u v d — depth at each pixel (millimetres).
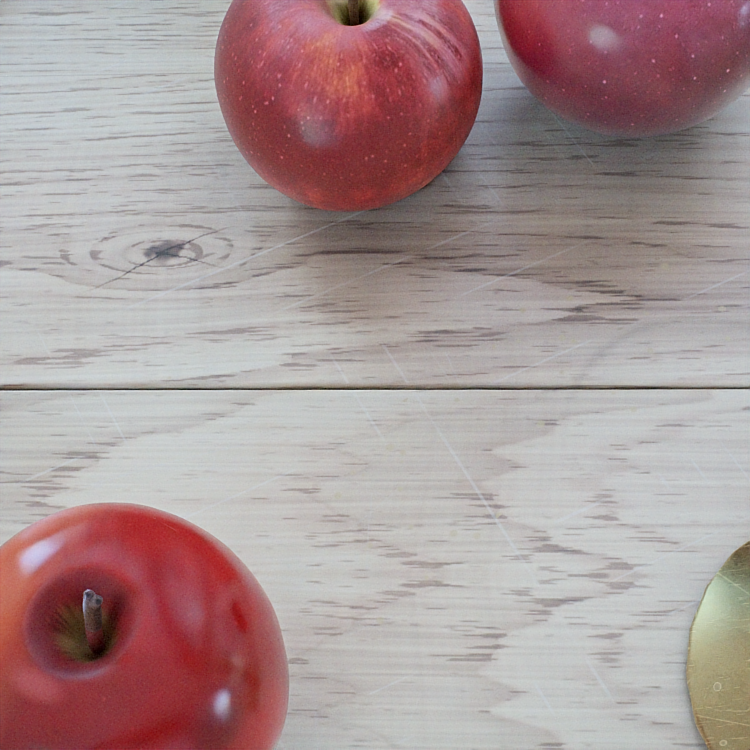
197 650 334
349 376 450
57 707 328
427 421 441
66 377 456
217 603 342
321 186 446
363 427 441
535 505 425
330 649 408
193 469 438
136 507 360
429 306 460
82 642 345
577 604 410
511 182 482
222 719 334
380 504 428
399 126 437
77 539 347
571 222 472
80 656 343
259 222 480
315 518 427
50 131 504
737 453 429
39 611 337
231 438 442
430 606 412
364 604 414
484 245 470
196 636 335
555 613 409
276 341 458
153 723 327
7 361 460
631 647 403
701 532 418
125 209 486
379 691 401
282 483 434
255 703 341
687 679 394
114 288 471
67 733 326
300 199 458
